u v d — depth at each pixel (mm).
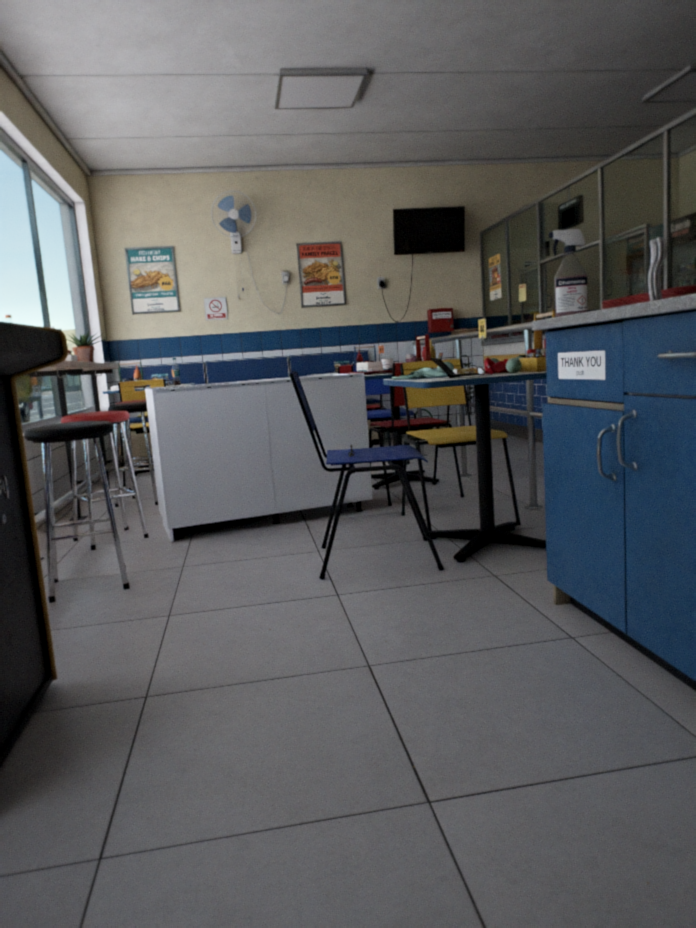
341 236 6848
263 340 6860
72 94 4673
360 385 3652
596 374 1798
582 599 1977
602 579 1852
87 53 4105
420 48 4354
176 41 4035
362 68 4576
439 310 6977
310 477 3613
